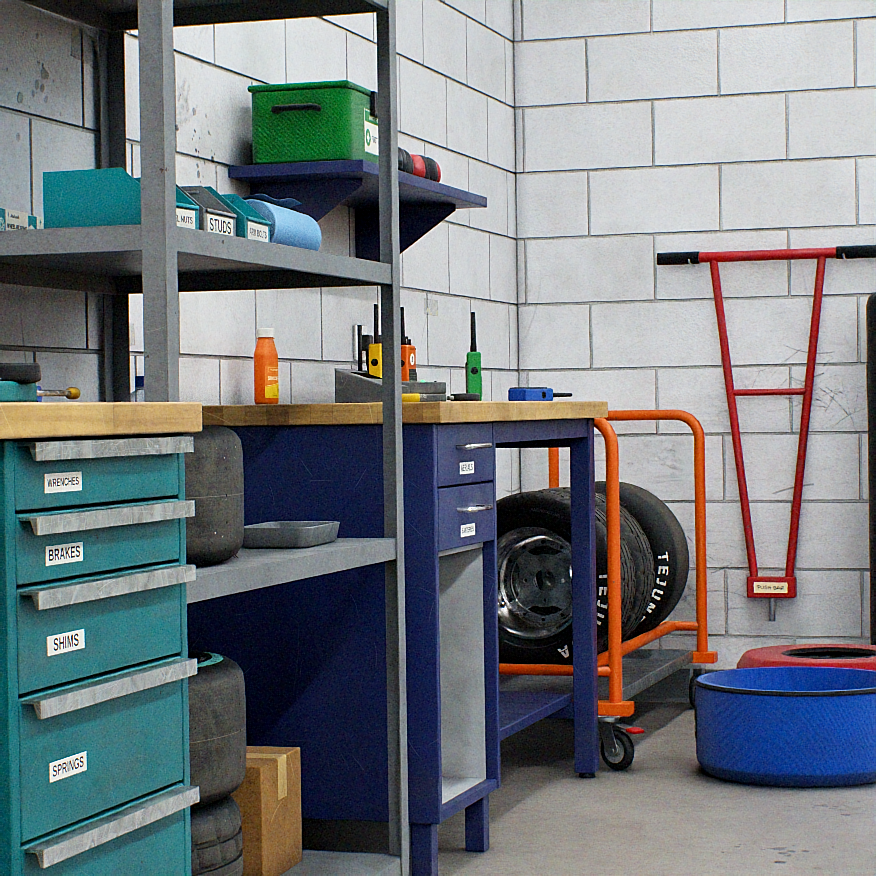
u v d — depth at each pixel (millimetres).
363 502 4106
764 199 6502
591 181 6659
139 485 2763
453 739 4469
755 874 4163
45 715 2469
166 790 2830
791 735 5079
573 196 6677
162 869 2815
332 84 4544
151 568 2794
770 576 6472
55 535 2548
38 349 3823
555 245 6697
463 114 6225
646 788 5119
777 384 6499
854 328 6428
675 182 6581
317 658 4139
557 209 6693
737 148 6524
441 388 5148
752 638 6533
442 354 6013
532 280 6720
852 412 6434
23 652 2472
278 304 4872
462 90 6218
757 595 6454
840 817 4723
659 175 6596
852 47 6417
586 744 5266
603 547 5438
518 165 6728
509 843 4496
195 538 3189
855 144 6419
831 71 6436
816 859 4292
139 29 2960
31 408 2454
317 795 4143
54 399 3862
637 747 5737
